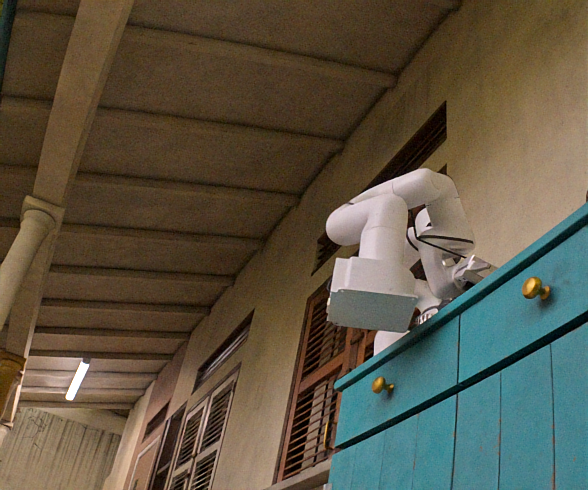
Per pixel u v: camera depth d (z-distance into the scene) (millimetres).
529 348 873
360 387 1304
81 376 6493
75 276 4768
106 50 2535
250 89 3414
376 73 3395
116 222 4344
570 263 851
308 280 3459
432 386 1053
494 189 2029
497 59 2370
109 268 4881
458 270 1394
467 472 862
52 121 2911
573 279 832
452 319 1087
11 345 5078
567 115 1785
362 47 3247
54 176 3234
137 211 4266
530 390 819
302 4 2945
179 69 3206
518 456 780
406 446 1043
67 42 2923
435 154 2579
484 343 968
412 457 1011
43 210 3402
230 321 4799
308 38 3145
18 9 2687
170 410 5584
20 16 2667
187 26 2964
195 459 4109
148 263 4897
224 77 3306
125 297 5345
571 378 755
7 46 2855
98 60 2583
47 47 2926
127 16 2598
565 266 859
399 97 3289
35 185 3317
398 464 1040
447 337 1077
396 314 1149
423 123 2835
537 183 1807
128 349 6366
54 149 3067
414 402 1084
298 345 3177
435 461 947
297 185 4269
